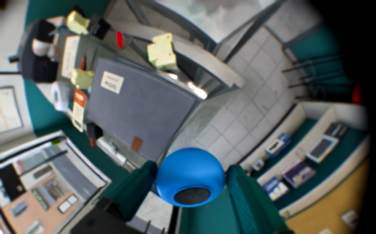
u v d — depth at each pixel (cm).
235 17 7.1
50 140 110.9
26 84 46.6
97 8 43.3
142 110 23.8
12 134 54.0
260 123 76.9
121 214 5.9
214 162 7.9
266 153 78.8
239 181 5.3
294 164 40.9
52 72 26.7
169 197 9.7
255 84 61.9
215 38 11.6
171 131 24.0
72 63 25.1
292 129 53.0
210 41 13.0
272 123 69.7
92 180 293.7
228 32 9.8
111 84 22.6
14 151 56.6
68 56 23.7
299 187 32.7
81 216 73.5
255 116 76.7
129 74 20.0
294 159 41.0
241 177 5.5
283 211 30.8
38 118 85.2
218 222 94.5
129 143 30.2
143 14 19.5
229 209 94.2
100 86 23.9
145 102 22.5
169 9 10.3
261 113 72.0
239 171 6.2
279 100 55.4
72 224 62.0
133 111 24.7
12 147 53.7
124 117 26.4
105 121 29.4
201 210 138.8
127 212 6.3
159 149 27.6
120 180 139.6
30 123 75.7
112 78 21.6
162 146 26.8
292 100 46.5
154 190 163.6
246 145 94.9
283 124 57.2
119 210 5.6
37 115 81.5
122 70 19.9
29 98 58.9
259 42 37.6
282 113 59.0
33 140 82.4
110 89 23.4
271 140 70.6
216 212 109.5
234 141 99.3
